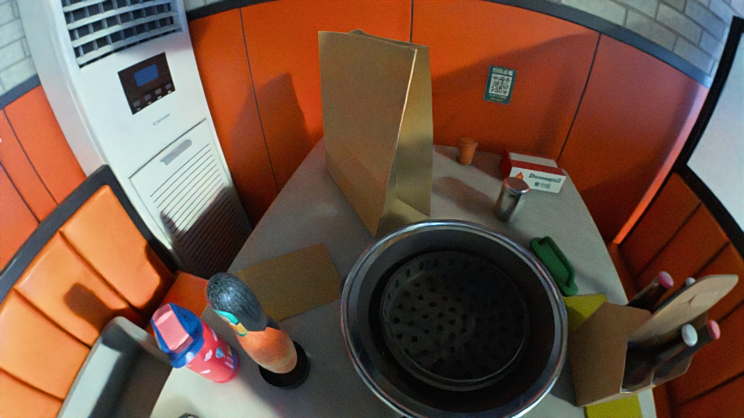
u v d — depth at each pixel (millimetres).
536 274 394
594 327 318
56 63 351
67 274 410
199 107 934
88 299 471
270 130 1043
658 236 692
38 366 276
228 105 988
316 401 345
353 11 679
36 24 255
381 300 394
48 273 354
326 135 695
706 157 483
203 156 1024
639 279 774
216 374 319
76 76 394
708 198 472
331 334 430
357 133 534
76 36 359
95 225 501
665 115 588
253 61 840
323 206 670
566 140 800
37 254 339
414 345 379
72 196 440
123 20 495
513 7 568
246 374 367
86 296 465
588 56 586
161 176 813
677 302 179
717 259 400
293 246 573
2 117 295
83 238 465
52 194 550
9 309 233
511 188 570
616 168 797
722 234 393
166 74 719
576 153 817
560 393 327
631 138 700
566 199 701
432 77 782
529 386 270
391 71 397
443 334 390
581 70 624
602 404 293
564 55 614
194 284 818
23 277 286
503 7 577
